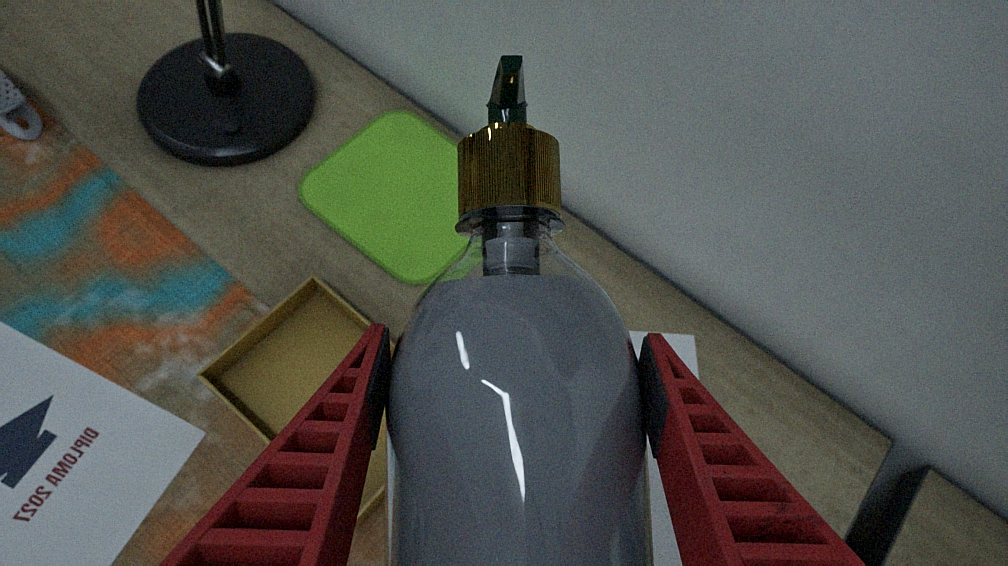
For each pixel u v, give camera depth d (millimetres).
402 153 654
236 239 595
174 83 649
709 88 440
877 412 552
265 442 486
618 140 532
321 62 706
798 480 533
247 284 575
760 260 520
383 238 605
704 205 519
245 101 645
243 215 608
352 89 691
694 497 141
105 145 632
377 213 618
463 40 574
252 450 508
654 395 174
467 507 150
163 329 548
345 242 603
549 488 149
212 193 616
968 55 326
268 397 525
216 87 633
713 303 597
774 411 560
